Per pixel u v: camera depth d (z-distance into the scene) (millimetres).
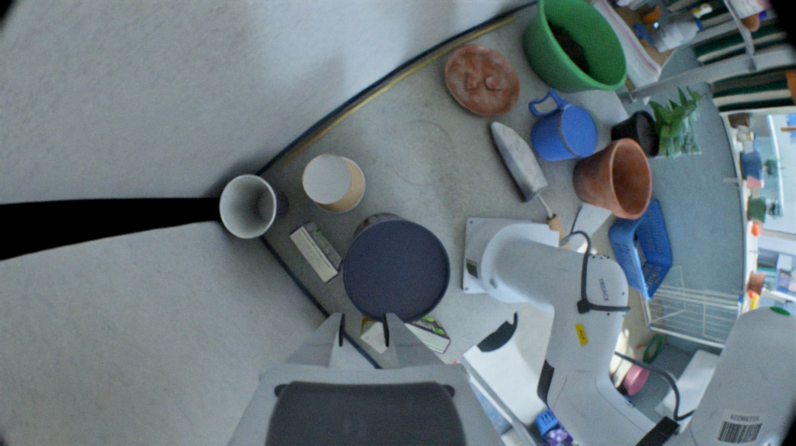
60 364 54
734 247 711
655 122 347
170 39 96
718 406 51
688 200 997
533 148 461
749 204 505
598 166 384
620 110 471
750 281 575
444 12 299
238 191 347
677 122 280
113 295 118
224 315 226
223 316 224
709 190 800
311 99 323
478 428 58
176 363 138
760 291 477
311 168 331
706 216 890
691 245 1101
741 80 269
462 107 442
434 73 431
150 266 170
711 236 893
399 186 448
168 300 169
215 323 207
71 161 89
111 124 105
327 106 382
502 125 437
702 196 871
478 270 407
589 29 372
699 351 1093
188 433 106
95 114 87
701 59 393
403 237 261
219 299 235
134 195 185
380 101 430
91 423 52
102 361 83
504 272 365
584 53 426
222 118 216
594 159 402
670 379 138
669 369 1491
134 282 144
